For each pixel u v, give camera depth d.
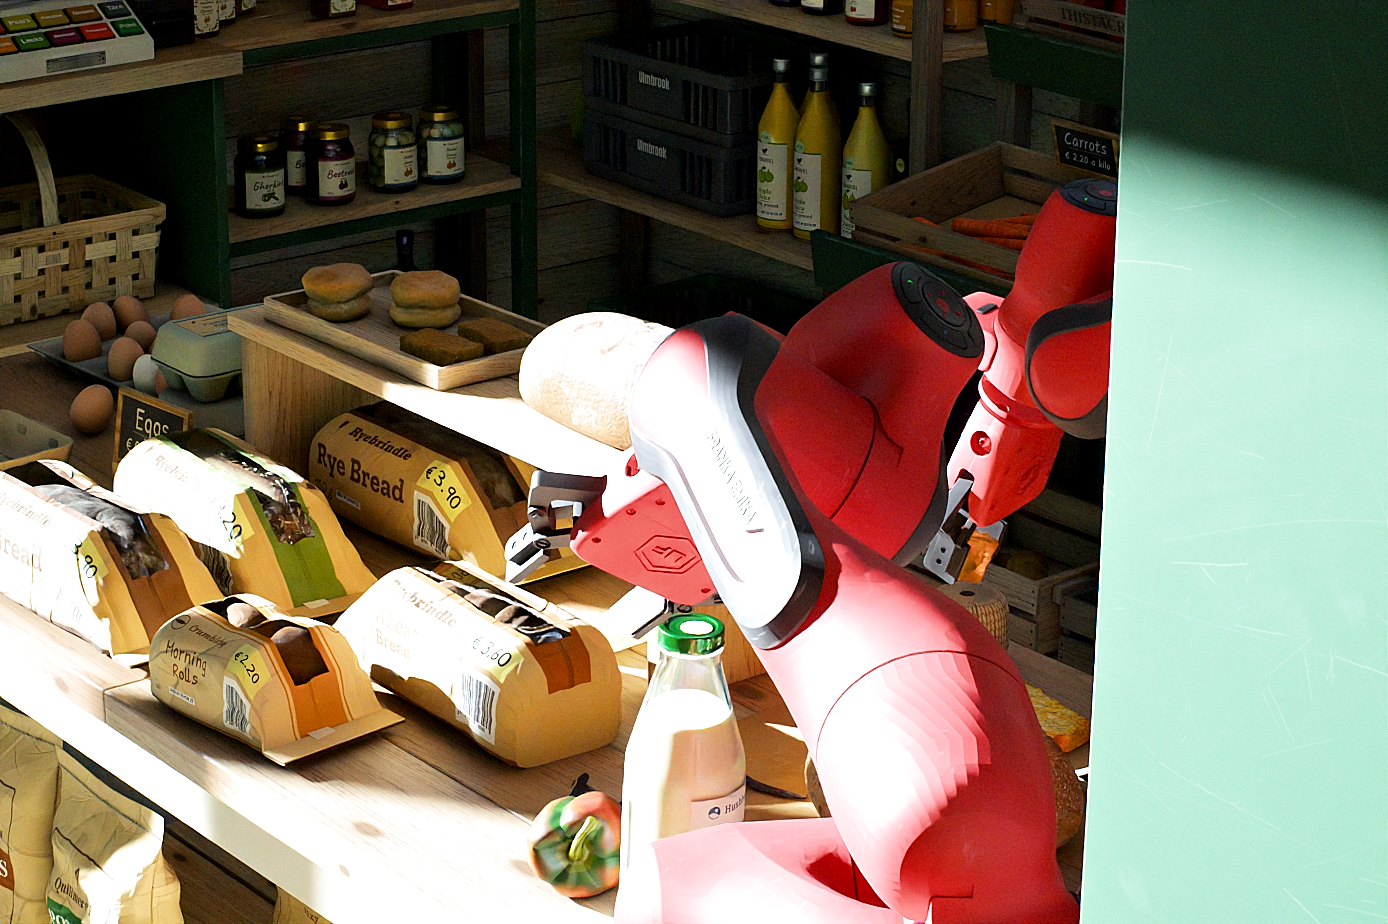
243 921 3.714
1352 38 0.840
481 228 5.958
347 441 3.140
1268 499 0.899
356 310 3.139
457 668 2.659
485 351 3.039
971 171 4.754
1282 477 0.893
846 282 4.669
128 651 2.826
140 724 2.738
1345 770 0.895
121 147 5.176
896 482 1.767
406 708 2.752
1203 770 0.940
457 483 3.038
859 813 1.506
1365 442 0.866
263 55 5.291
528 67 5.634
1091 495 5.375
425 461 3.066
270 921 3.715
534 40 5.627
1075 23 4.674
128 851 3.247
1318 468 0.881
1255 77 0.870
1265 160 0.874
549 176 5.718
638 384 1.771
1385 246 0.846
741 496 1.652
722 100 5.368
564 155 5.839
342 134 5.470
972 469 2.559
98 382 3.578
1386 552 0.868
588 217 6.180
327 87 5.731
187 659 2.692
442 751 2.669
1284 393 0.886
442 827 2.533
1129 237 0.921
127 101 5.130
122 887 3.237
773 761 2.650
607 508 1.941
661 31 5.731
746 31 5.728
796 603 1.594
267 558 2.935
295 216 5.437
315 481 3.193
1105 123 5.164
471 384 2.977
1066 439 5.347
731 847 1.794
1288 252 0.874
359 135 5.801
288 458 3.252
